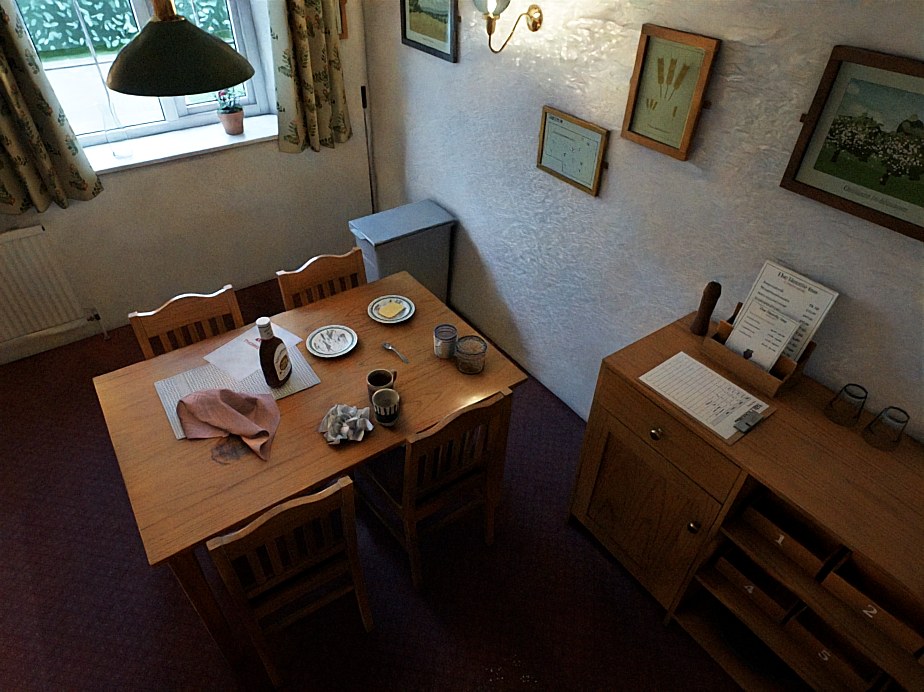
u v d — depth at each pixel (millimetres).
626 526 2020
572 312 2571
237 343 2040
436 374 1930
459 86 2664
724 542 1805
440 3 2542
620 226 2154
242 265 3530
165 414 1774
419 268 3124
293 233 3613
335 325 2100
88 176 2744
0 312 2835
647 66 1811
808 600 1470
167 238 3185
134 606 2057
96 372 3002
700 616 1957
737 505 1615
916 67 1255
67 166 2654
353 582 1840
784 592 1728
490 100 2518
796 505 1392
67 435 2669
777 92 1535
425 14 2660
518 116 2407
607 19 1885
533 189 2488
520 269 2780
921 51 1259
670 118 1810
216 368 1935
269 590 1745
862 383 1623
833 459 1495
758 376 1671
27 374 2983
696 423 1587
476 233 2984
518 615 2051
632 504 1945
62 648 1945
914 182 1345
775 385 1635
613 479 1984
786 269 1643
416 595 2102
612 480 1991
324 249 3808
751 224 1725
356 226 2969
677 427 1630
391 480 1946
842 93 1401
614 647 1971
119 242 3050
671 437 1664
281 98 3077
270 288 3620
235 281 3560
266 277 3671
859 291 1542
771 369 1688
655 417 1690
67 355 3102
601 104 2030
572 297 2534
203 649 1948
